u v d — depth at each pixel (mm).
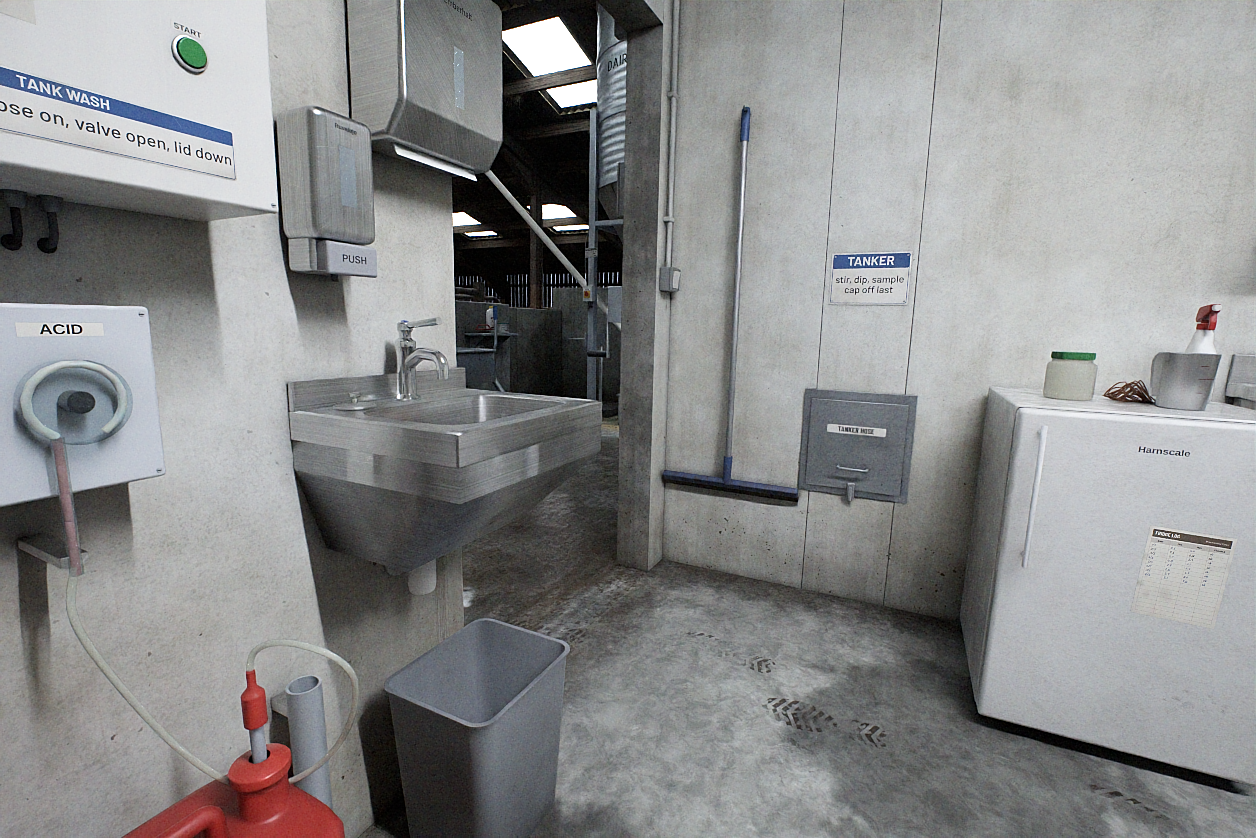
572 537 2725
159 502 755
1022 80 1706
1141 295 1651
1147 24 1562
